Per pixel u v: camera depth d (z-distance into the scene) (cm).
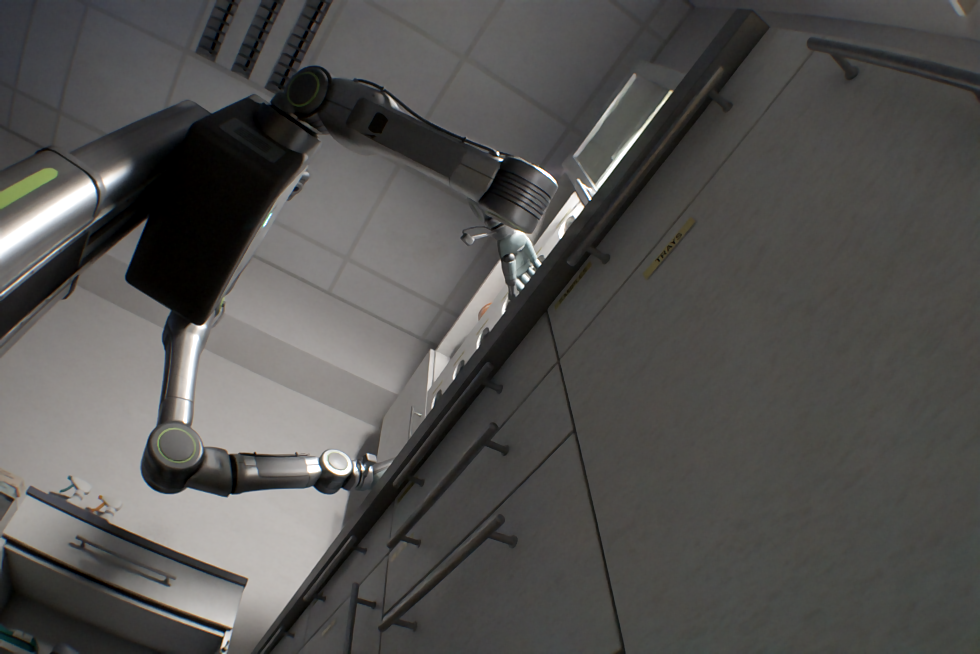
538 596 42.4
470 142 86.1
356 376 256.3
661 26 219.6
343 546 94.8
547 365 60.2
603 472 42.9
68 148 228.2
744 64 49.8
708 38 189.1
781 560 25.5
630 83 150.2
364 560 86.2
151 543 131.3
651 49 225.9
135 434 187.2
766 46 47.3
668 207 51.9
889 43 101.6
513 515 52.0
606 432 45.0
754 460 30.3
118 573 119.6
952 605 16.9
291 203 259.8
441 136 85.5
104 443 175.5
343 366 255.1
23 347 176.8
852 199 31.1
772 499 27.9
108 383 194.3
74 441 167.5
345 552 87.2
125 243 220.9
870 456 23.6
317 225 267.9
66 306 204.6
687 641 28.1
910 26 95.6
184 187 78.8
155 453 79.6
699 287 42.4
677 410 38.5
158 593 123.1
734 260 39.8
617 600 34.7
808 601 23.0
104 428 179.7
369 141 86.8
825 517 24.4
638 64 148.5
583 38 222.5
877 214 28.8
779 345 32.4
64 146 227.2
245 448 216.9
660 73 131.1
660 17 217.2
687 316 42.2
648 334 45.9
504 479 57.0
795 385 29.9
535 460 53.2
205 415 215.7
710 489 32.3
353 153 247.9
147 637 130.9
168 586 126.3
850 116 33.7
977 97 21.8
